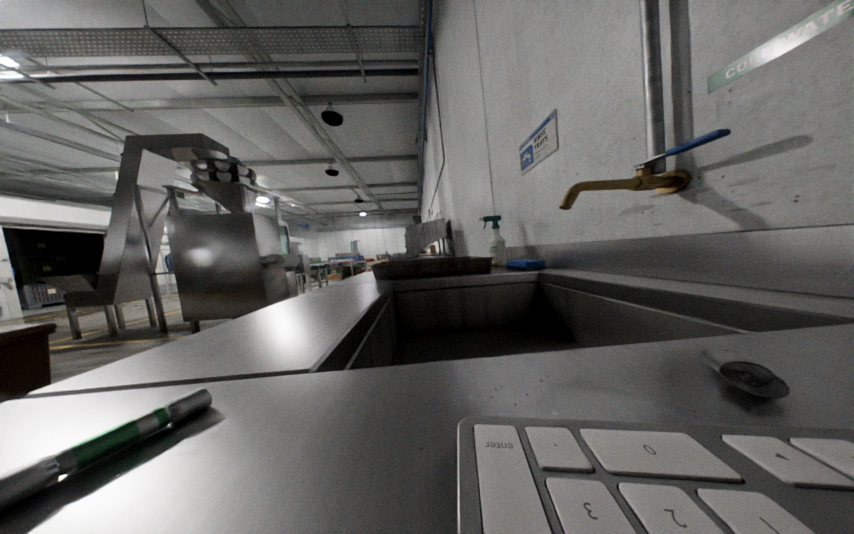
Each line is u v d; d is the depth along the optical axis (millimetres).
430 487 66
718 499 53
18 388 776
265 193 2626
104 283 2367
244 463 78
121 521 62
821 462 61
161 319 2396
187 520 61
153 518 63
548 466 64
